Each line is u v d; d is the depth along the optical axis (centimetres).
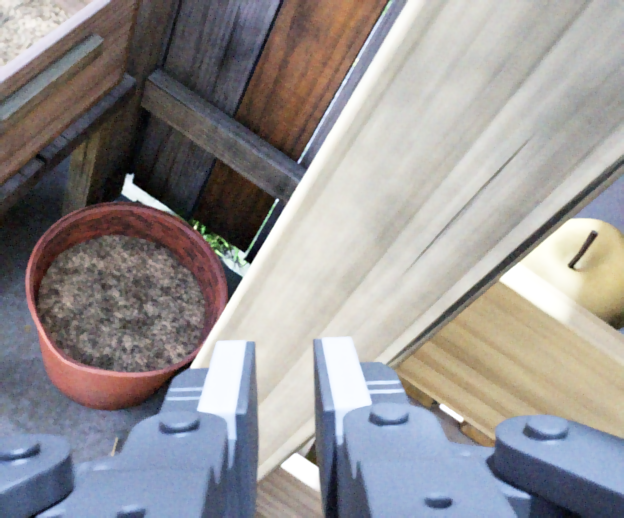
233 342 13.5
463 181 13.7
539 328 21.4
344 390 11.0
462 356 23.9
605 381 21.6
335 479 10.6
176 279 126.2
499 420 25.3
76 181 129.1
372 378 12.6
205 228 149.7
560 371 22.2
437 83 12.6
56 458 8.8
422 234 15.1
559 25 10.9
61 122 100.5
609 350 20.9
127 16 98.2
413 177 14.2
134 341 117.7
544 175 12.8
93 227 122.3
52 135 100.9
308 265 17.5
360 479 7.3
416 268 15.9
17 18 100.9
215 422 9.7
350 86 108.5
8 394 125.4
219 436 9.3
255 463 12.5
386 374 12.8
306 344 19.9
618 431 22.9
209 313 123.1
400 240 15.6
